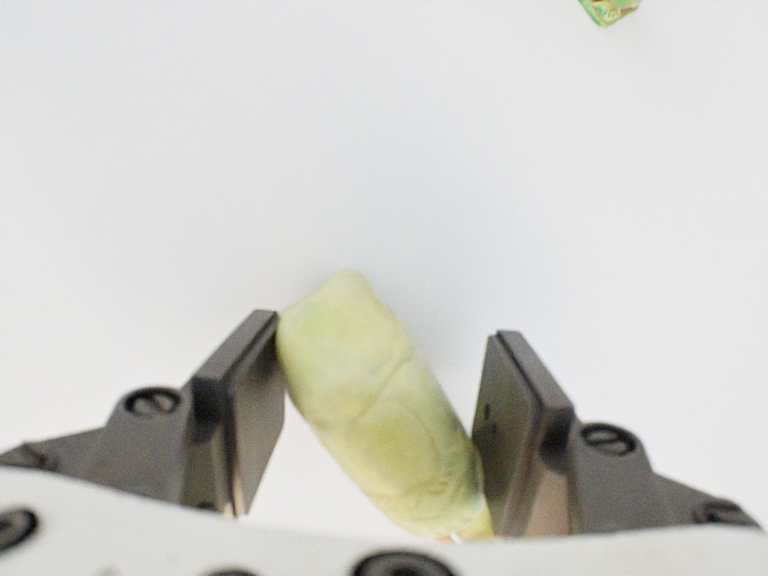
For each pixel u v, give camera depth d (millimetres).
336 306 87
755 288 150
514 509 74
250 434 79
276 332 94
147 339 127
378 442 79
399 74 128
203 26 120
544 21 131
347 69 126
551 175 136
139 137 121
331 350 81
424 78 129
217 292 129
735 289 149
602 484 51
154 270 126
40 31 113
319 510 138
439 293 136
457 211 134
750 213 147
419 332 136
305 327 86
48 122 116
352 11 124
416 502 82
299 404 82
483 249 136
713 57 139
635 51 135
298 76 125
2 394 123
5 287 120
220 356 75
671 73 137
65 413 126
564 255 139
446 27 128
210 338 130
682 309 146
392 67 127
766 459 161
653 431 150
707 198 143
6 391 123
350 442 80
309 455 136
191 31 119
